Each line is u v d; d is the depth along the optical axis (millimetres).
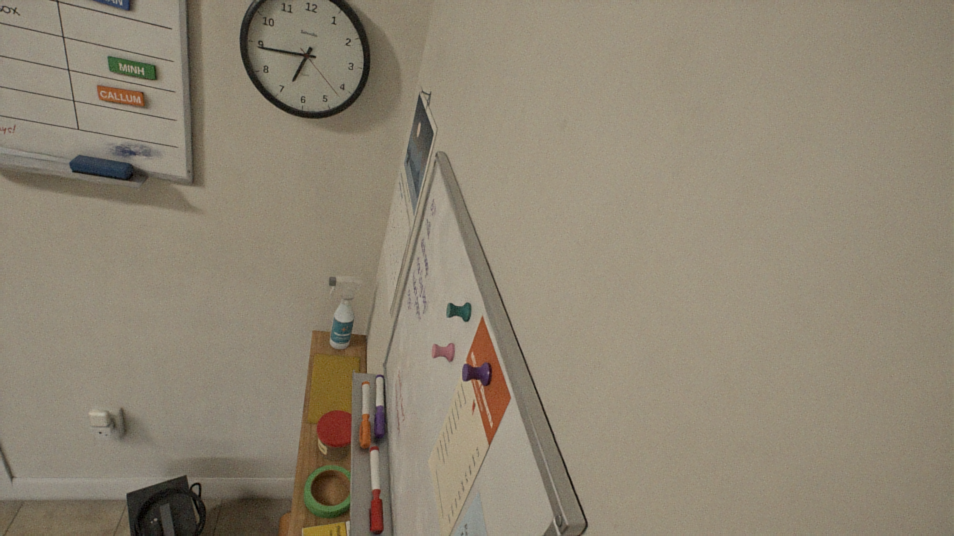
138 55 922
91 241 1135
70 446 1512
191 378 1429
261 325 1357
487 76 548
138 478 1646
